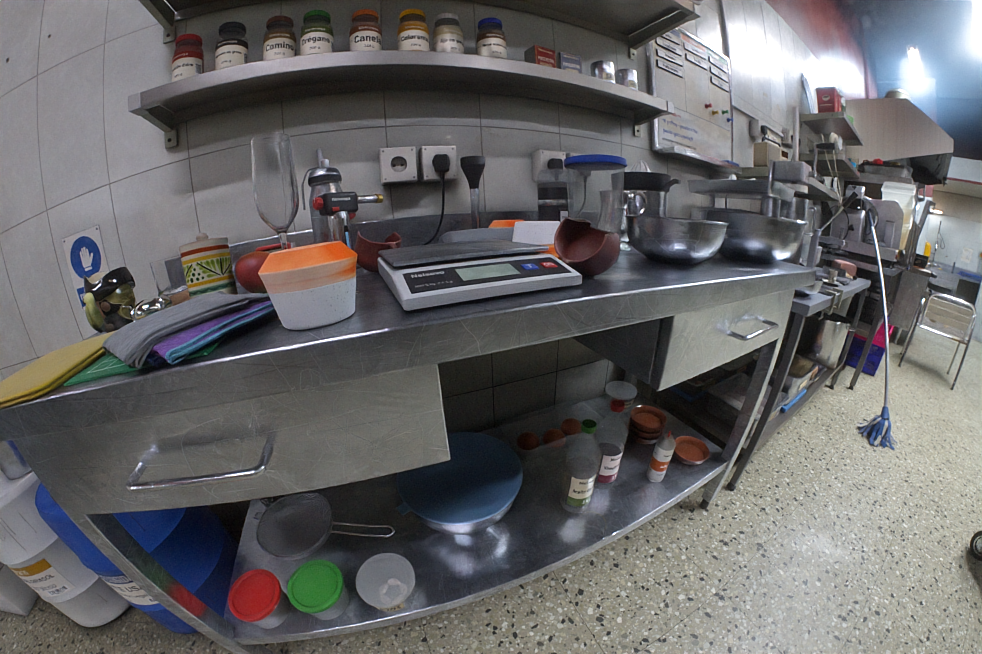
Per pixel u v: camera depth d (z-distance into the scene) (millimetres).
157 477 221
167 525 472
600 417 1070
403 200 735
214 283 354
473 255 325
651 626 567
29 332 413
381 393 280
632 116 836
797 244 460
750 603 535
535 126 767
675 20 554
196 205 553
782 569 585
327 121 599
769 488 876
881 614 308
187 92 361
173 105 413
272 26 415
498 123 734
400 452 310
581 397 1206
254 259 378
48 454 158
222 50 369
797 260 837
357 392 271
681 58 791
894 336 1918
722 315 433
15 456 290
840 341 1157
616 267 436
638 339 456
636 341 461
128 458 203
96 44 265
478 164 640
